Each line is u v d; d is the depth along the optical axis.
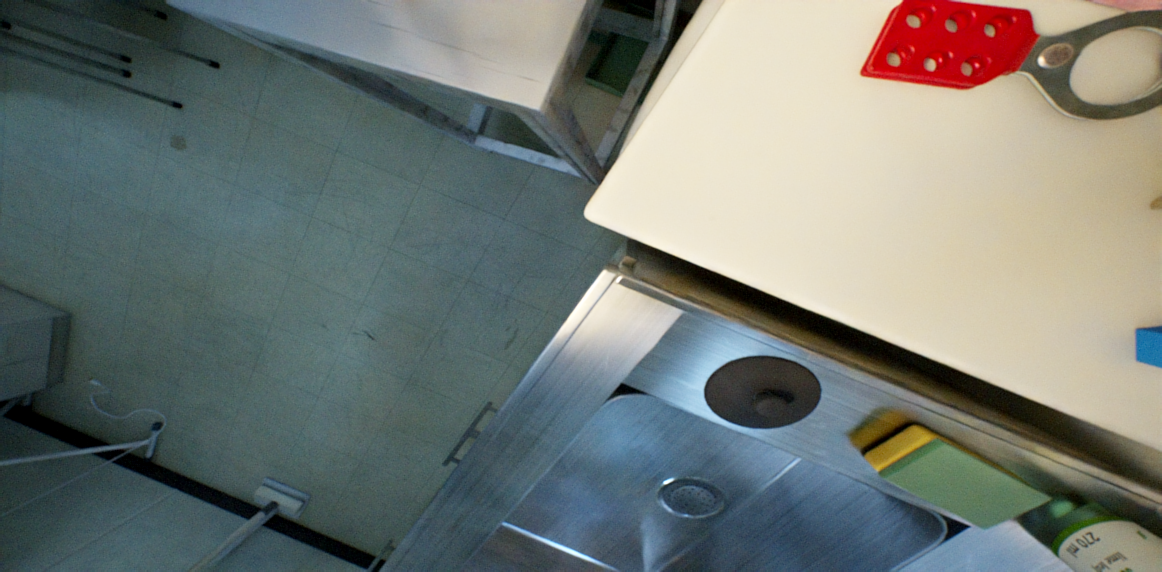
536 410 0.355
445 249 1.186
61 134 1.253
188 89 1.141
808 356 0.297
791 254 0.195
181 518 1.569
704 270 0.882
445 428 1.415
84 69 1.169
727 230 0.195
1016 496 0.280
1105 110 0.154
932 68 0.162
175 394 1.564
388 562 0.451
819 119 0.174
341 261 1.253
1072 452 0.335
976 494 0.284
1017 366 0.196
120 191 1.290
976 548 0.334
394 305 1.278
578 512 0.609
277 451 1.584
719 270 0.205
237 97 1.127
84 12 1.112
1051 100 0.155
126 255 1.373
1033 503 0.280
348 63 0.376
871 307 0.197
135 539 1.449
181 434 1.637
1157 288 0.176
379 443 1.487
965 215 0.178
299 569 1.558
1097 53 0.153
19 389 1.493
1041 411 0.414
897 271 0.190
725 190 0.189
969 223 0.179
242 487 1.690
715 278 0.743
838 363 0.296
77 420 1.707
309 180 1.178
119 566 1.361
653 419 0.534
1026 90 0.160
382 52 0.328
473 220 1.143
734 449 0.530
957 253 0.183
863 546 0.388
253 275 1.321
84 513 1.465
